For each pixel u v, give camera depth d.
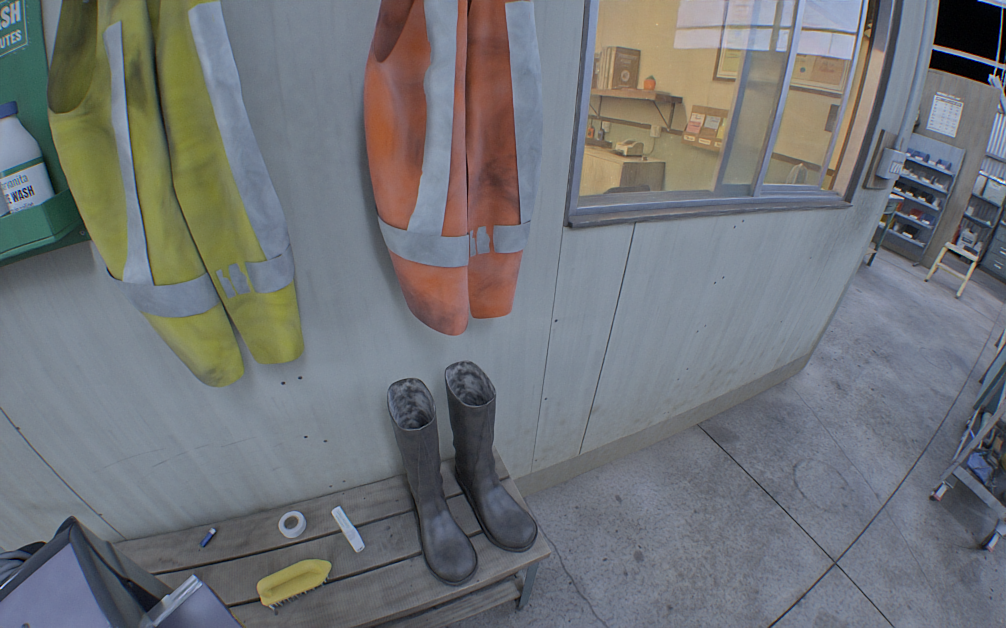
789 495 1.326
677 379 1.335
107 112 0.325
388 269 0.667
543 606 1.039
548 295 0.854
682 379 1.352
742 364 1.525
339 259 0.620
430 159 0.495
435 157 0.491
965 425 1.536
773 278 1.246
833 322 2.462
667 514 1.294
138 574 0.238
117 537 0.723
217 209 0.453
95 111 0.318
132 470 0.654
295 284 0.611
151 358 0.564
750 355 1.513
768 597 1.007
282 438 0.775
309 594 0.696
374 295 0.684
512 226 0.620
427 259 0.562
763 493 1.344
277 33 0.408
